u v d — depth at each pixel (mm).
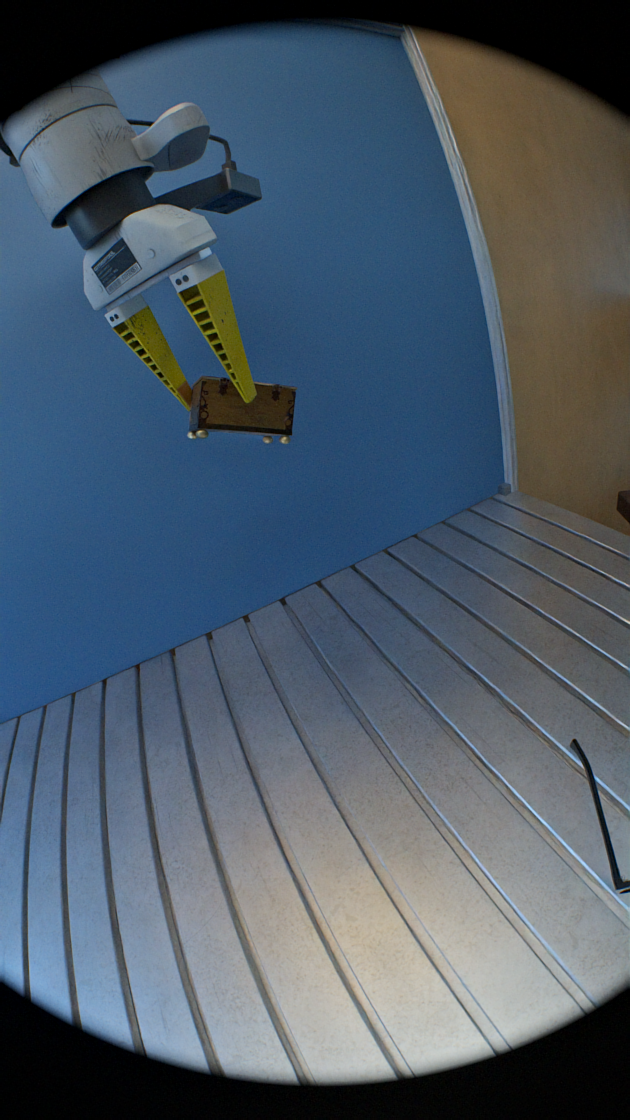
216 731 387
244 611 555
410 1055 98
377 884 218
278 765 335
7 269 261
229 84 241
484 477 644
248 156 305
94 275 190
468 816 247
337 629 484
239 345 232
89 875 244
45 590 422
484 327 527
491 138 447
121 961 175
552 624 397
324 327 440
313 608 533
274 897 222
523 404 734
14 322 292
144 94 215
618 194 607
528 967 130
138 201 150
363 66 268
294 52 234
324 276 411
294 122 296
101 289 198
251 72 239
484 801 253
